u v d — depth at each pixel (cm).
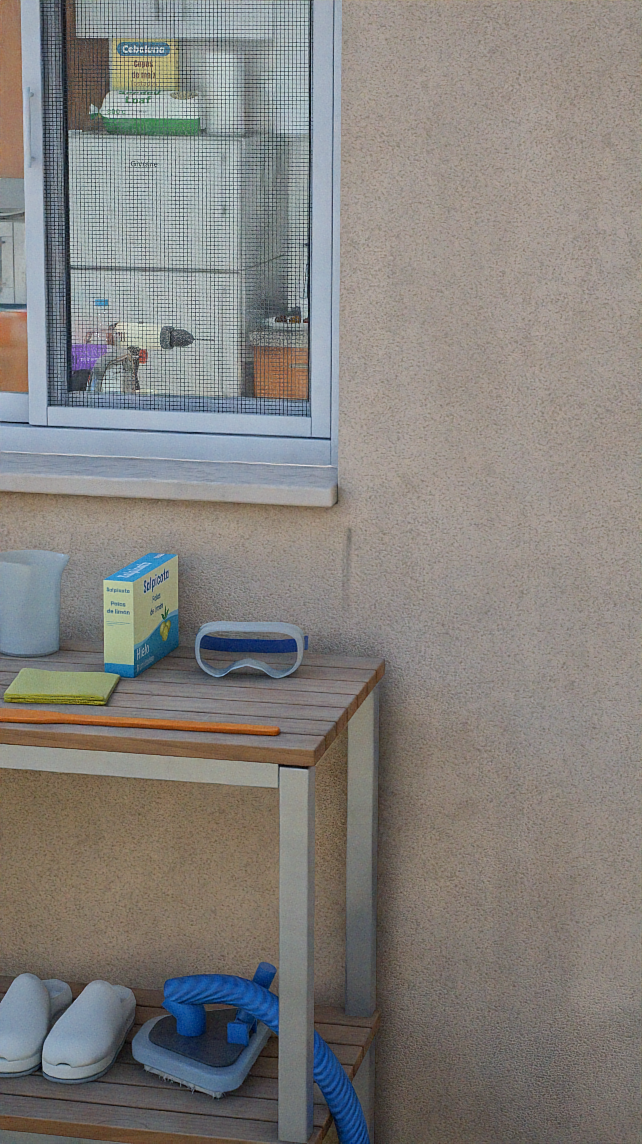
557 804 354.1
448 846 359.1
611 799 352.1
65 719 317.1
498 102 334.2
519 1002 362.0
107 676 337.2
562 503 344.3
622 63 329.5
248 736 312.2
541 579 347.4
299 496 348.9
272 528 354.5
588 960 358.2
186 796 366.6
